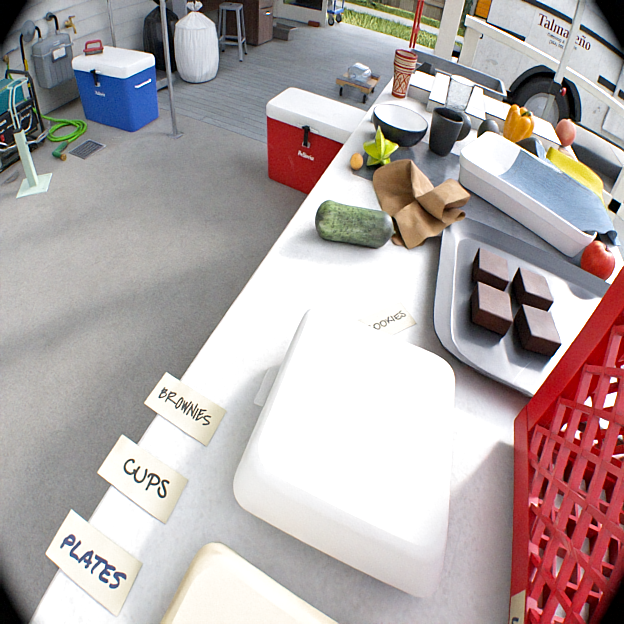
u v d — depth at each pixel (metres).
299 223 0.615
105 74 2.195
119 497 0.310
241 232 1.836
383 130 0.826
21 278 1.450
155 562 0.283
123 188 1.967
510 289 0.568
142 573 0.276
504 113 1.115
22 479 0.956
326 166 1.982
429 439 0.301
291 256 0.556
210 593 0.213
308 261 0.554
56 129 2.368
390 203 0.686
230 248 1.745
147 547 0.289
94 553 0.277
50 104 2.559
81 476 1.001
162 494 0.317
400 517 0.258
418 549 0.246
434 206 0.620
